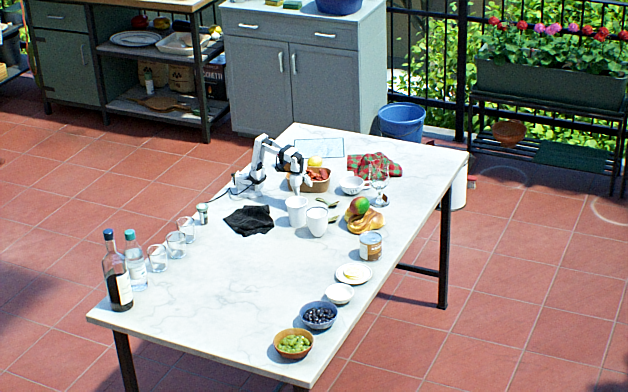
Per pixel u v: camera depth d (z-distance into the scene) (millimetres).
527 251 4397
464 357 3753
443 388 3598
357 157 3713
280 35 5122
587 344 3766
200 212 3289
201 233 3279
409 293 4162
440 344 3836
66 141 5739
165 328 2811
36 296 4292
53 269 4486
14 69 6402
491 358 3735
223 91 5741
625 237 4447
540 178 5006
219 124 5823
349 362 3771
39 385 3733
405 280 4252
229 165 5335
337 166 3659
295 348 2648
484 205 4792
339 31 4943
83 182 5254
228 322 2822
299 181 3320
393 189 3476
